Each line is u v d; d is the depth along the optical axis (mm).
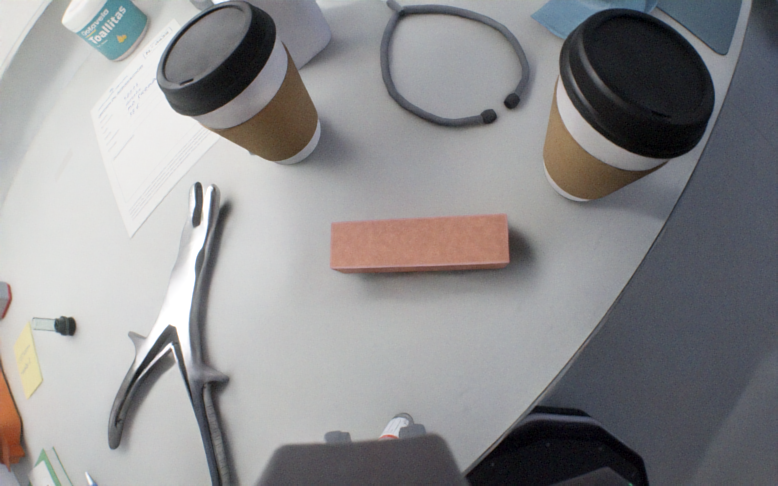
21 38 213
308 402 200
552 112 144
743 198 820
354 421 193
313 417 197
